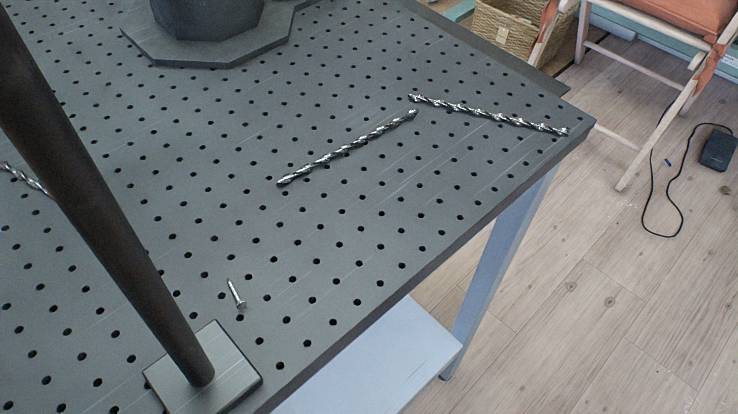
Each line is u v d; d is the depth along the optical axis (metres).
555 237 1.416
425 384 0.922
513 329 1.235
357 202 0.452
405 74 0.573
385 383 0.913
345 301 0.390
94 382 0.346
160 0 0.555
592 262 1.368
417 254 0.420
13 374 0.346
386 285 0.400
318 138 0.502
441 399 1.123
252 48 0.578
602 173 1.579
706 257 1.391
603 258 1.377
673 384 1.163
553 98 0.555
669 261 1.379
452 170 0.481
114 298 0.384
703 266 1.372
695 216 1.482
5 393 0.338
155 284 0.235
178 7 0.550
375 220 0.440
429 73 0.575
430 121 0.524
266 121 0.515
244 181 0.463
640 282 1.333
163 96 0.534
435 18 0.654
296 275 0.403
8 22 0.131
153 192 0.451
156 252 0.412
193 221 0.433
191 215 0.437
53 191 0.170
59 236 0.418
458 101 0.546
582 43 1.802
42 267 0.399
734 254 1.401
